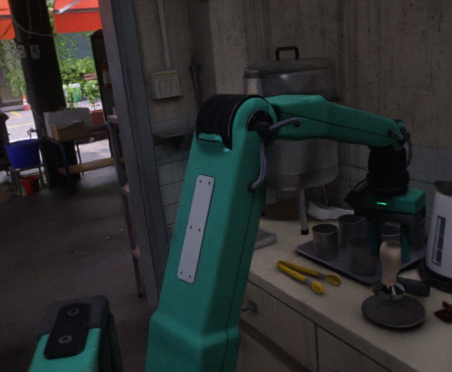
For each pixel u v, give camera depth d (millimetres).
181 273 518
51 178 5557
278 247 1311
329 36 1434
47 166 5528
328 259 1210
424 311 921
